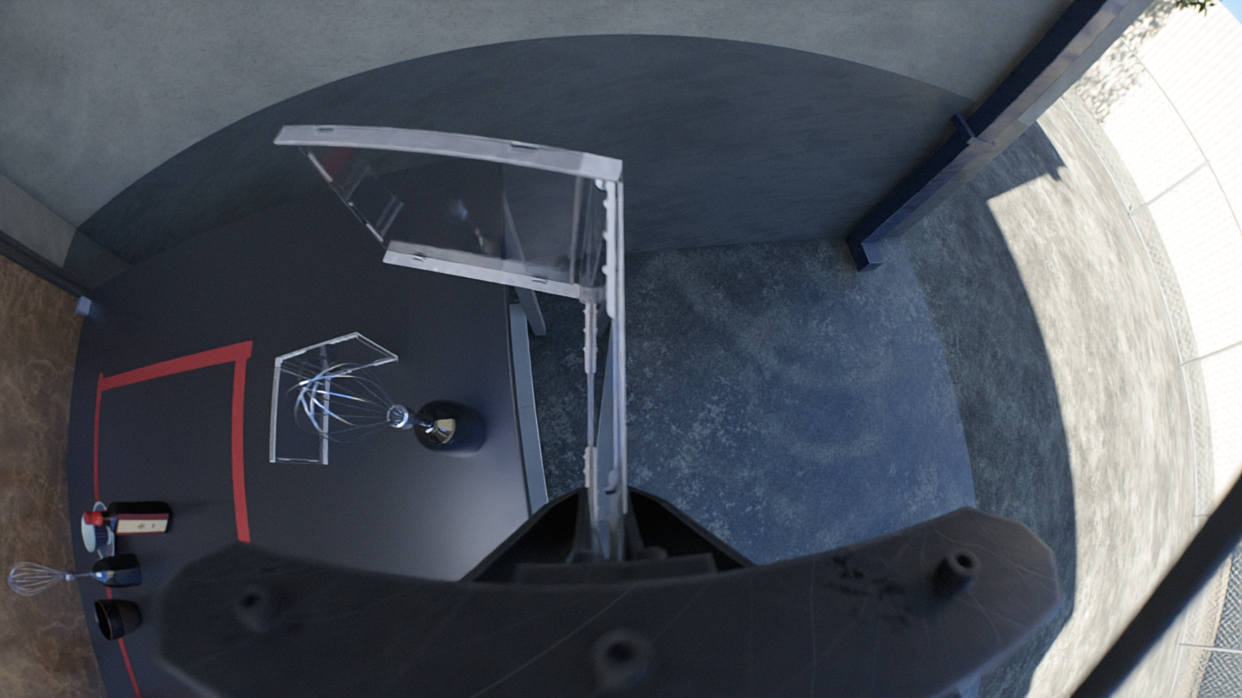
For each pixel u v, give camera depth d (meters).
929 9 0.507
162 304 0.415
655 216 1.256
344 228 0.499
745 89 0.770
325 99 0.544
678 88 0.753
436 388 0.448
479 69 0.611
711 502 1.225
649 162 0.989
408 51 0.524
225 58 0.346
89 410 0.310
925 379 1.455
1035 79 0.534
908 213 1.250
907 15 0.536
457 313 0.479
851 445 1.331
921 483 1.308
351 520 0.383
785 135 0.937
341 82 0.526
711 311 1.434
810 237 1.575
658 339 1.379
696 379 1.349
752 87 0.765
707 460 1.267
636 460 1.245
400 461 0.415
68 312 0.299
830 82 0.751
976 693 0.977
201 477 0.353
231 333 0.427
